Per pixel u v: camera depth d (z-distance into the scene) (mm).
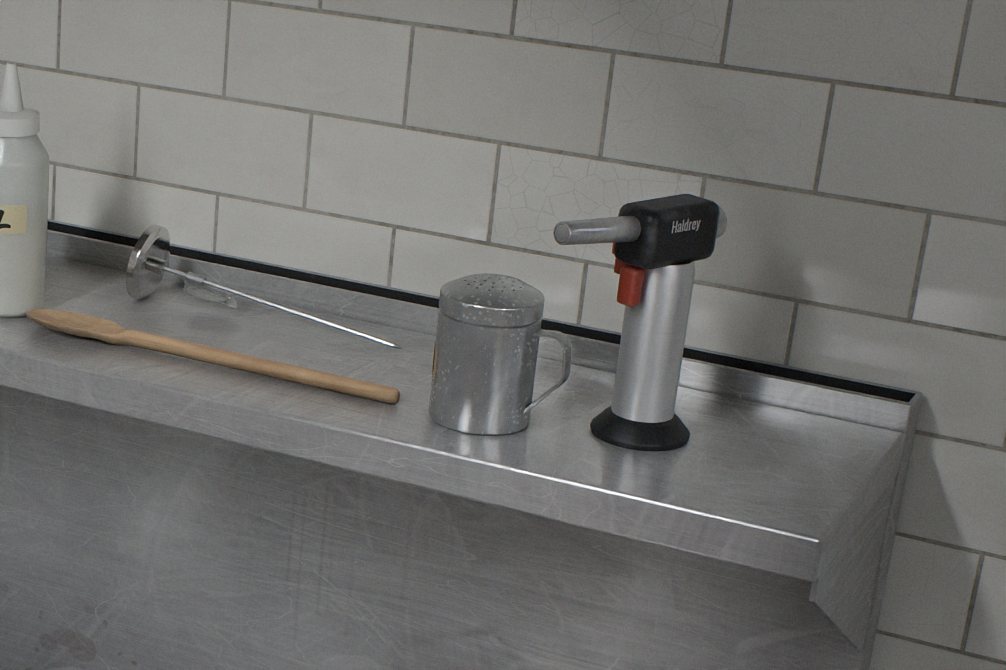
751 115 1552
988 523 1556
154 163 1813
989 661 1587
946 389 1542
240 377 1581
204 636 1889
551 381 1598
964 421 1543
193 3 1749
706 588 1639
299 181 1750
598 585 1684
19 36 1842
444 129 1673
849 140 1523
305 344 1655
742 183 1572
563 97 1618
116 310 1715
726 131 1565
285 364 1574
